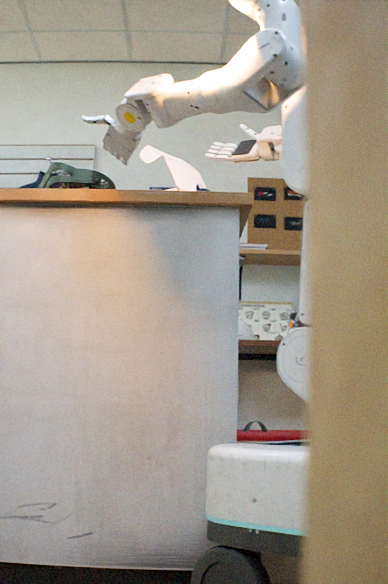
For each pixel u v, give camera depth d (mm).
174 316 1628
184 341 1621
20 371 1599
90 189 1644
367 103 240
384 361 221
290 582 1739
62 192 1641
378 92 231
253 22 4091
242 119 4624
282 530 1225
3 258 1635
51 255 1639
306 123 330
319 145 293
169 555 1551
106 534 1553
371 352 230
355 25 250
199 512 1567
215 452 1371
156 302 1631
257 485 1276
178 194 1648
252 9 1401
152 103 1484
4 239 1641
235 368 1615
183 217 1661
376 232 231
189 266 1645
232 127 4614
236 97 1369
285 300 4461
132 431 1588
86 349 1611
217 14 4009
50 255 1639
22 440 1577
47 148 4533
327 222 277
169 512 1565
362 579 222
